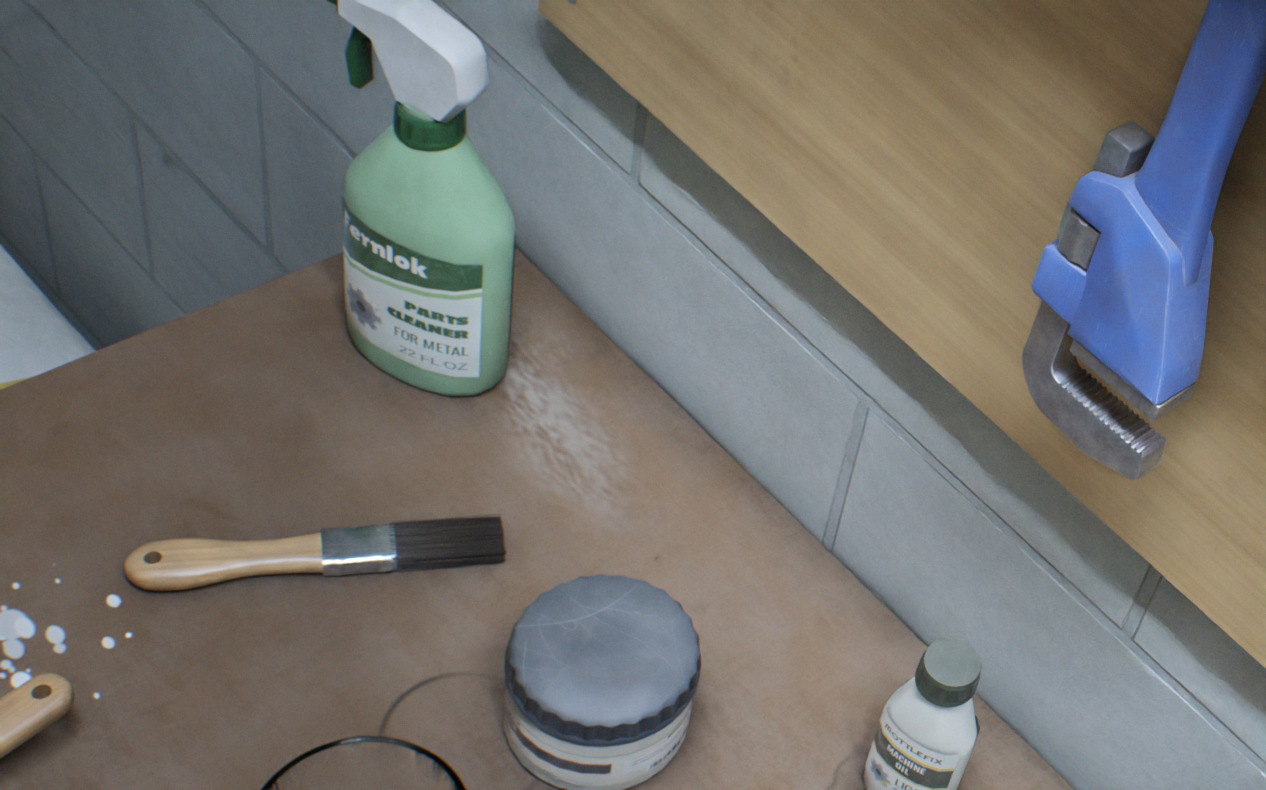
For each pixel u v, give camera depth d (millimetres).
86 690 945
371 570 1032
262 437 1074
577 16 1031
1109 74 788
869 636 1104
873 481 1078
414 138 1006
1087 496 922
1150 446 798
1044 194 847
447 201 1028
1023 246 872
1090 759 1057
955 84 853
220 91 1431
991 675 1086
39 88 1684
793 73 928
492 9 1124
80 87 1617
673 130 1018
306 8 1280
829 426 1083
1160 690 986
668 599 997
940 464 1027
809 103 930
